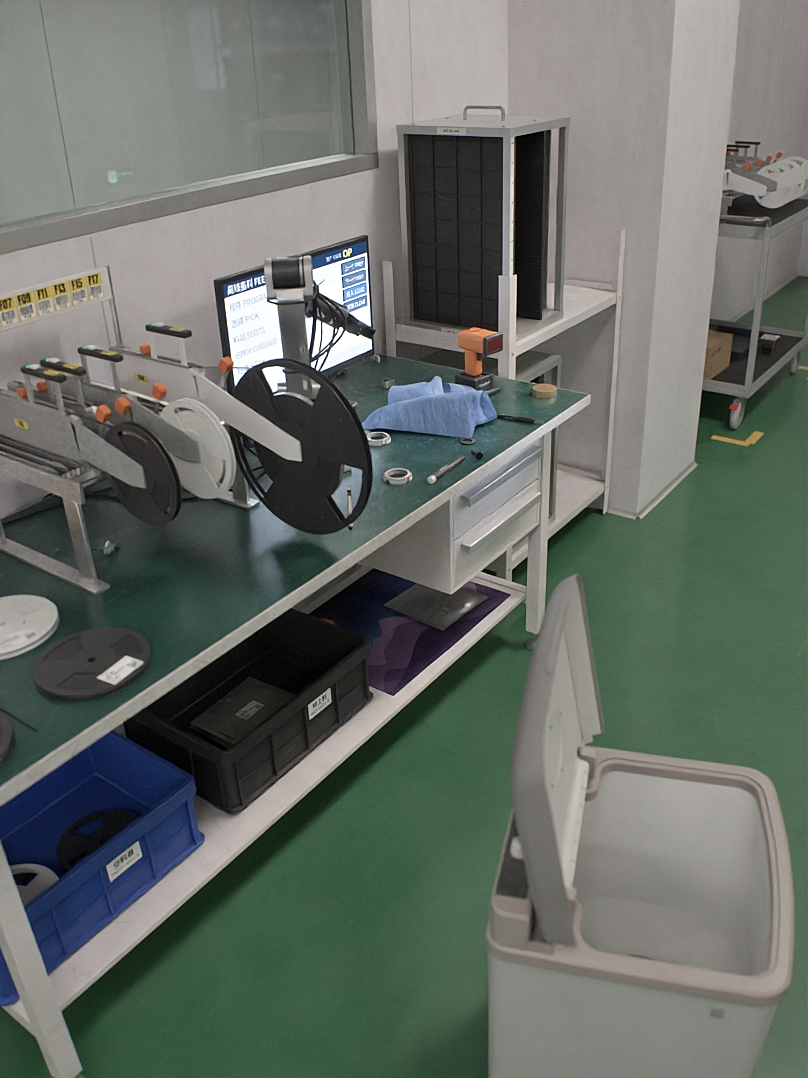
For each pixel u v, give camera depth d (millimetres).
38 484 1631
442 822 2158
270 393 1706
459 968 1818
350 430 1605
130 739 2097
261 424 1728
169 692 2188
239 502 1924
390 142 2638
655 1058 1256
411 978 1802
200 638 1516
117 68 3935
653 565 3116
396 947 1866
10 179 3685
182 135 4297
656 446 3392
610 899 1643
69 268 1926
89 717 1350
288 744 2044
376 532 1805
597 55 2825
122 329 2073
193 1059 1669
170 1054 1679
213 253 2227
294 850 2101
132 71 3997
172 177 4315
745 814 1479
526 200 2609
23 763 1268
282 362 1636
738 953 1513
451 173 2530
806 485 3587
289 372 1930
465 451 2122
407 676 2347
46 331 1921
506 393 2436
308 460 1697
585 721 1513
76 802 1983
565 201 2677
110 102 3952
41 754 1283
